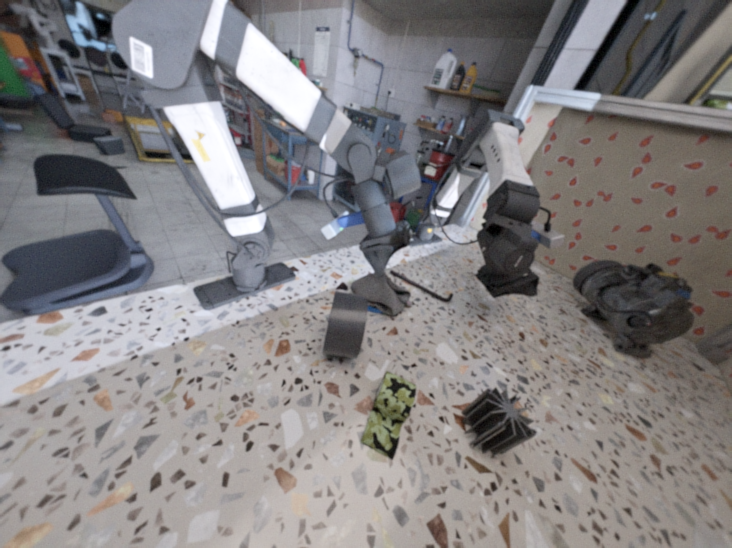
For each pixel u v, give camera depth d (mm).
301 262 616
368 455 307
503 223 421
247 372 357
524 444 365
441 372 438
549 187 917
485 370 466
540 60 1216
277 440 298
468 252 923
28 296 1180
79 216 1940
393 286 534
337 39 2447
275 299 490
